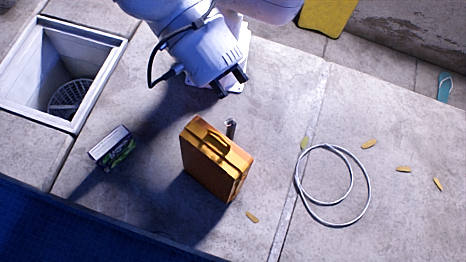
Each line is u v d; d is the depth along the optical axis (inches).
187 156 22.04
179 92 28.17
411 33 69.24
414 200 25.92
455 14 61.41
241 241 24.39
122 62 28.98
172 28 13.33
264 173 26.13
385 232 24.99
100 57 32.69
